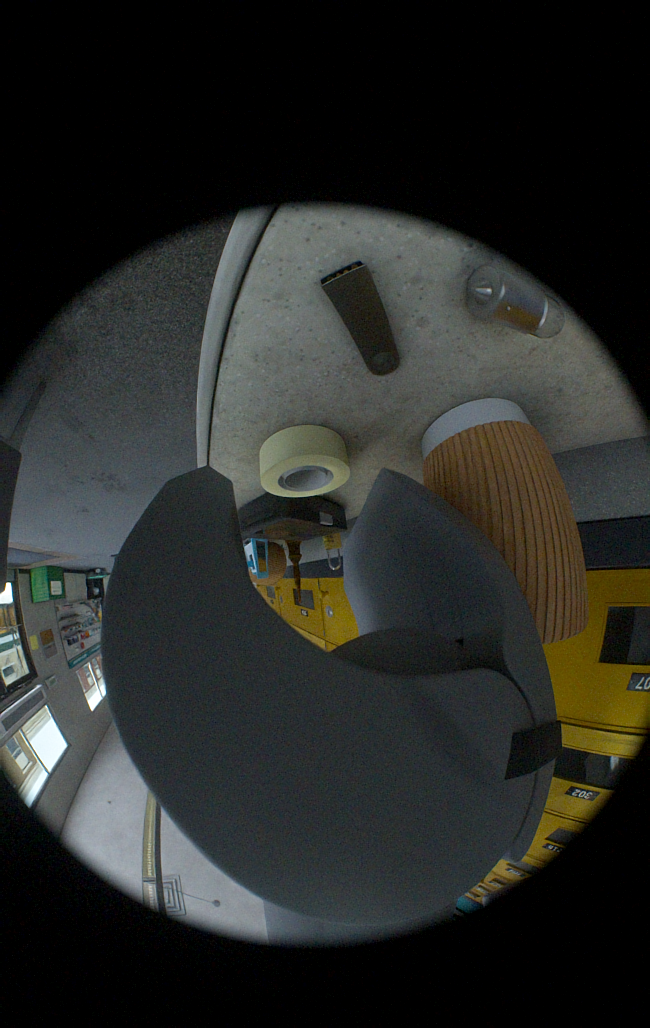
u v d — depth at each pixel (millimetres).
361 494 190
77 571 2699
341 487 168
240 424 70
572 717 51
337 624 376
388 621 76
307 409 68
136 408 417
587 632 57
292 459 81
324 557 386
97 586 3711
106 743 2050
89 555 2036
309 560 442
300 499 157
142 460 742
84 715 1911
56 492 526
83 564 2430
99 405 297
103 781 1123
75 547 1479
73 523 963
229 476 117
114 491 886
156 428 575
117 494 937
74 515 868
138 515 1410
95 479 668
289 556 351
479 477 56
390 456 114
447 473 71
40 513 554
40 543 881
